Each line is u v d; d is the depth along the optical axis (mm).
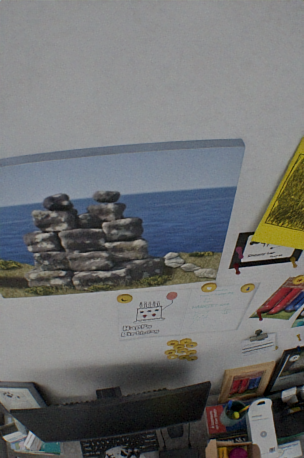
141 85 395
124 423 981
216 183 502
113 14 324
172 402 926
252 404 1153
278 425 1119
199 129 452
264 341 1011
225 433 1223
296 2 325
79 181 466
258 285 765
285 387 1311
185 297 758
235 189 515
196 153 458
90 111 411
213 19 342
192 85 403
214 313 832
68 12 313
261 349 1054
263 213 591
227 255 666
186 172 480
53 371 1005
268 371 1202
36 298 693
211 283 725
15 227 511
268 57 382
